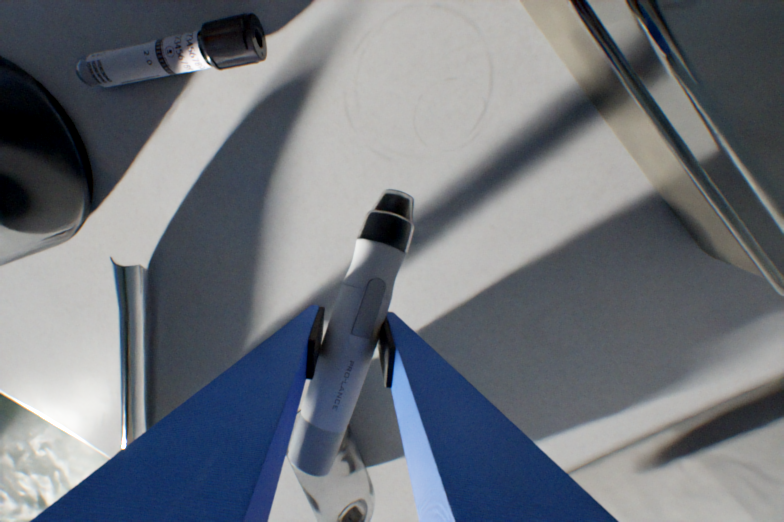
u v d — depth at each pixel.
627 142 0.119
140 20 0.142
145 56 0.134
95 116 0.162
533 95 0.127
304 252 0.170
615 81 0.101
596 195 0.136
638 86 0.092
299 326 0.100
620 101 0.106
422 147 0.141
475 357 0.176
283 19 0.133
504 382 0.178
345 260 0.168
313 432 0.103
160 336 0.210
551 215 0.142
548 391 0.175
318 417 0.103
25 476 1.506
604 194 0.136
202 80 0.147
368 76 0.135
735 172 0.087
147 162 0.167
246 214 0.168
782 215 0.086
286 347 0.084
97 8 0.144
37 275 0.209
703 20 0.075
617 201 0.136
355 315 0.105
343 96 0.139
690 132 0.089
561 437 0.185
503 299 0.161
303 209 0.161
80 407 0.253
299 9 0.130
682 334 0.152
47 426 1.335
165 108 0.155
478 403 0.064
